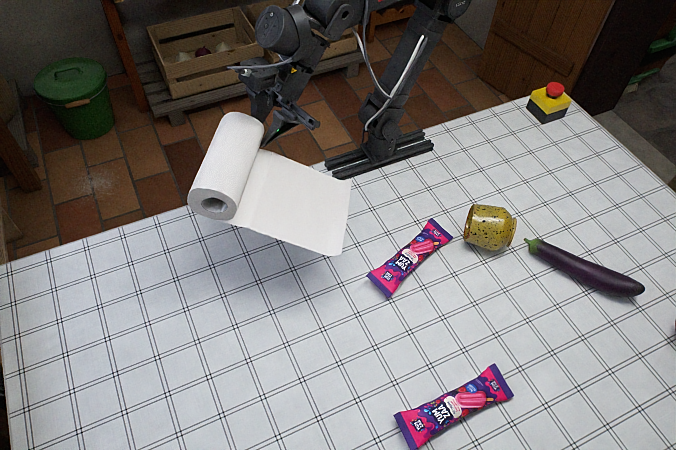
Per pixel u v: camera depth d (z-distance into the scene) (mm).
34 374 872
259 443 817
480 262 1033
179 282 985
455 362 907
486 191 1145
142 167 2118
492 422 847
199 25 2351
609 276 971
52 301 953
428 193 1136
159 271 998
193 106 2228
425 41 950
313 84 2467
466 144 1231
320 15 794
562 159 1211
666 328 958
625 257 1051
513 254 1047
